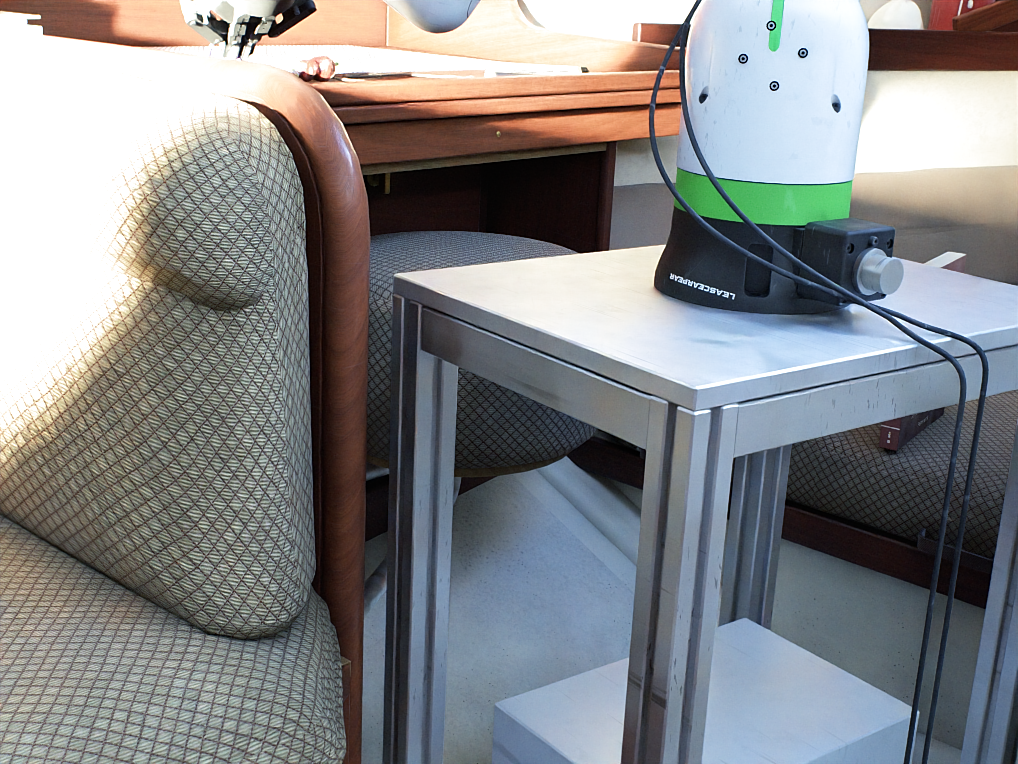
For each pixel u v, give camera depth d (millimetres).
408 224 1836
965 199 2362
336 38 2418
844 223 990
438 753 1190
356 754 1136
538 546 1729
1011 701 1159
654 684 885
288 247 964
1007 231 2401
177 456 941
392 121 1480
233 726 853
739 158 986
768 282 1013
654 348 895
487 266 1117
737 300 1004
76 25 2042
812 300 1007
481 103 1555
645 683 896
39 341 1040
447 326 1026
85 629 926
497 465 1517
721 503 857
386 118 1452
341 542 1070
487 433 1481
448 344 1028
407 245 1587
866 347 923
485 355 991
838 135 987
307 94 1007
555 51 2158
